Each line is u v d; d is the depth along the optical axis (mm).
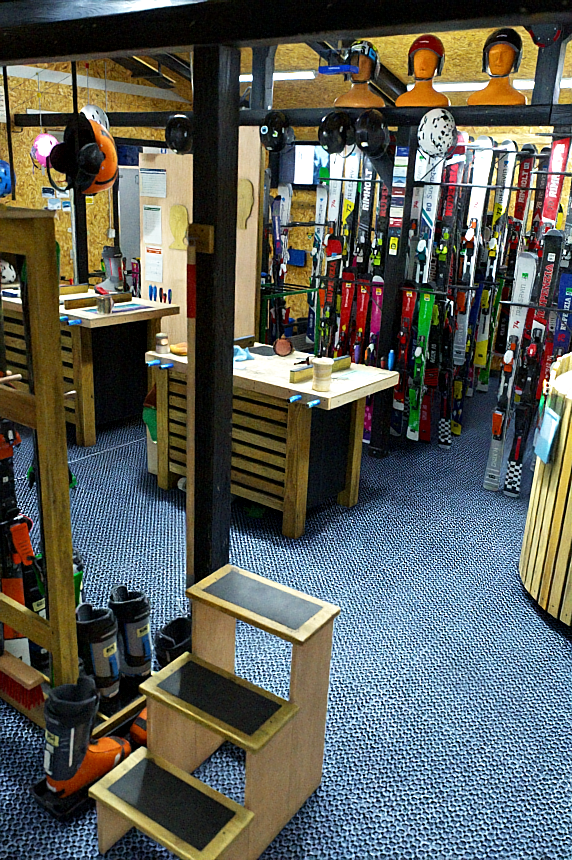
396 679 2912
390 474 4966
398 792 2377
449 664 3017
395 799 2342
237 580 2283
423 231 4895
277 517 4255
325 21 1816
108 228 7902
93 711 2192
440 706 2779
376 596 3498
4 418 2390
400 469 5057
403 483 4832
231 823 1960
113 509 4262
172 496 4473
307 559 3808
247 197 5342
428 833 2225
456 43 5583
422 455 5337
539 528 3337
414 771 2465
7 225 1939
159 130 8148
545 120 4053
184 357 4263
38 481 2267
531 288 4379
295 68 6746
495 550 3999
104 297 4922
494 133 7052
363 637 3168
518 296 4432
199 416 2403
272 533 4062
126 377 5395
